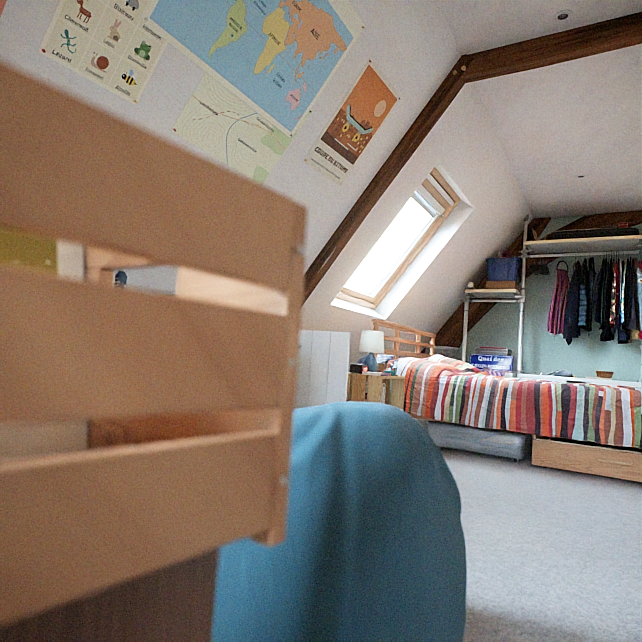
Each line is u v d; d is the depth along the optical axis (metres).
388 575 0.607
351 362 4.972
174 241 0.252
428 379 3.403
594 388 2.946
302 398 2.582
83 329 0.214
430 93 2.922
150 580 0.283
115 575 0.229
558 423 2.927
